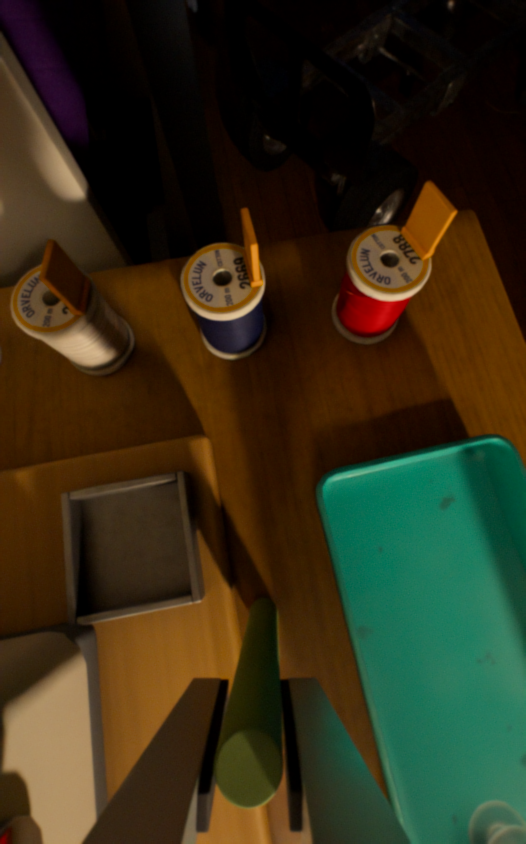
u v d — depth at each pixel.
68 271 0.118
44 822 0.087
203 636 0.128
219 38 1.322
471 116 1.221
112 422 0.159
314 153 0.854
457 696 0.130
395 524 0.144
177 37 0.577
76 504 0.135
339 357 0.165
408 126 0.911
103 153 0.396
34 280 0.131
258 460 0.154
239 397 0.161
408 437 0.156
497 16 0.988
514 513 0.138
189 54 0.601
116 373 0.164
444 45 0.932
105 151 0.396
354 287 0.136
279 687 0.077
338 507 0.146
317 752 0.061
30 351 0.168
